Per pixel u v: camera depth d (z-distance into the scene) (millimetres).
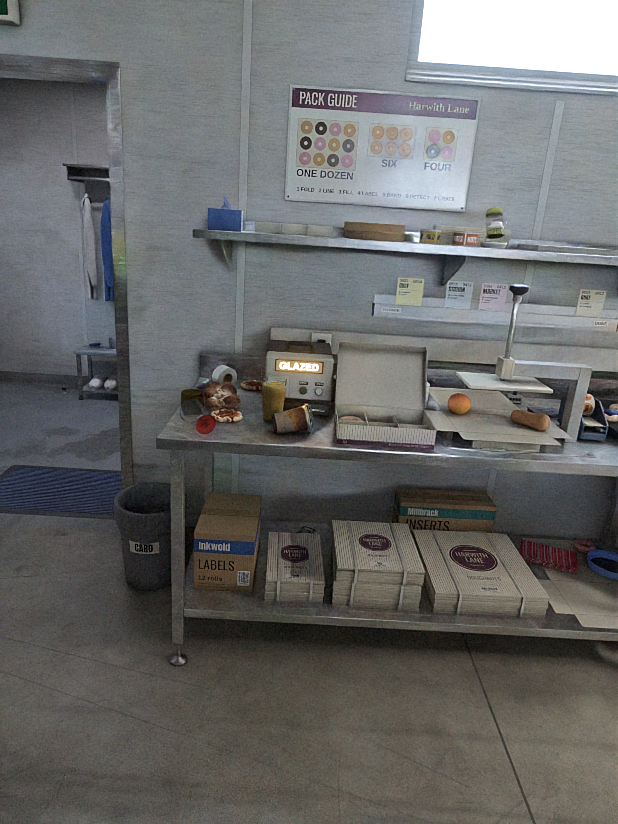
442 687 2010
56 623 2196
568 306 2276
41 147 4528
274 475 2643
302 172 2233
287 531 2508
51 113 4452
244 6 2065
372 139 2195
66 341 5012
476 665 2124
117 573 2526
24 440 3900
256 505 2223
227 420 1901
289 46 2105
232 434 1796
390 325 2424
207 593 2056
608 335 2433
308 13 2072
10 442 3852
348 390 1971
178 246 2328
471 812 1580
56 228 4718
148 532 2296
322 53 2111
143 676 1972
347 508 2695
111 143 2206
